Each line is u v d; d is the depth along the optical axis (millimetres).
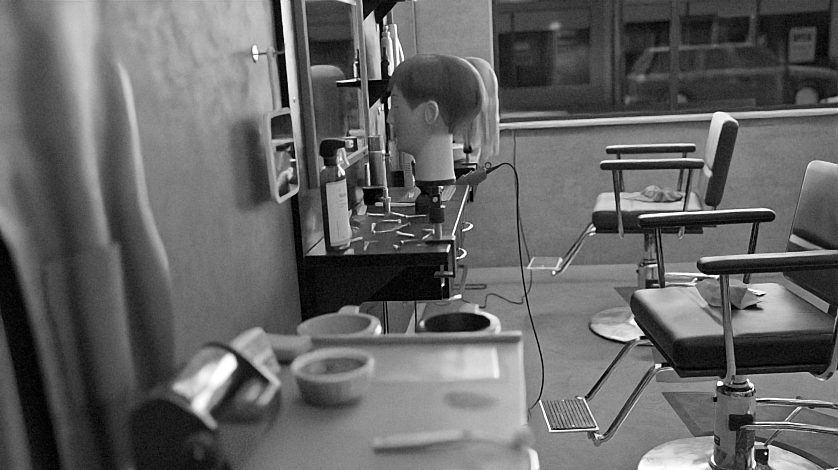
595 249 4565
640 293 2439
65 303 852
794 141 4322
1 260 783
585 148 4447
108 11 1007
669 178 4435
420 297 2077
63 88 818
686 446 2556
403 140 1828
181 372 863
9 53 763
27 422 817
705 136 4365
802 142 4319
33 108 796
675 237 4502
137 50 1083
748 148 4355
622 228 3424
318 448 867
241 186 1482
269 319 1626
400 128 1819
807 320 2104
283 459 847
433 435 856
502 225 4592
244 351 1018
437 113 1761
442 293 2093
